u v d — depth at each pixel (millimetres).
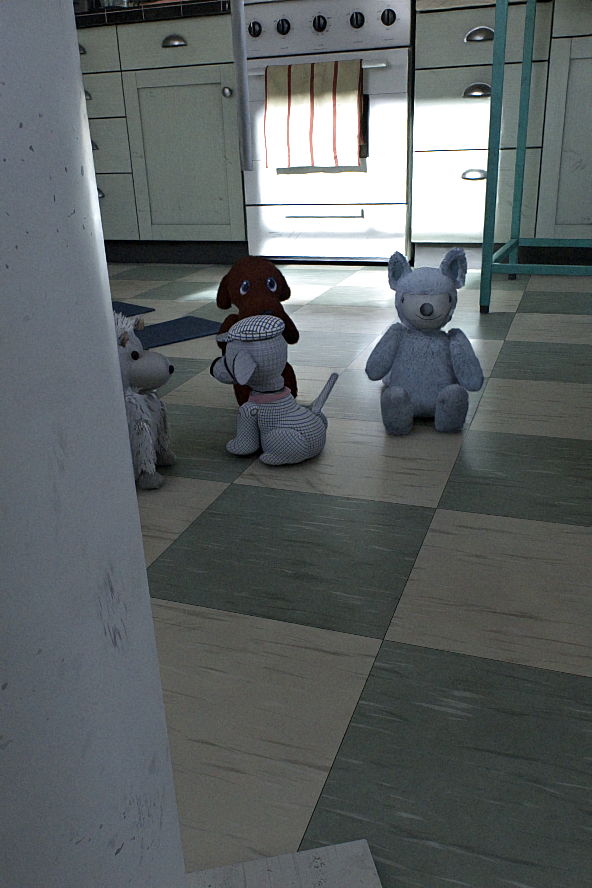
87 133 177
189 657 765
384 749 642
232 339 1163
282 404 1194
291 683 723
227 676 736
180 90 2799
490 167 1954
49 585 170
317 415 1229
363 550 945
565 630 781
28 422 157
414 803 589
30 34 145
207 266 3042
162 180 2954
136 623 208
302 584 880
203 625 814
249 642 784
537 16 2331
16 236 148
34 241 152
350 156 2593
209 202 2922
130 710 207
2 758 171
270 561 930
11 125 143
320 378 1610
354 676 729
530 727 658
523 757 628
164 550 965
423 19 2439
